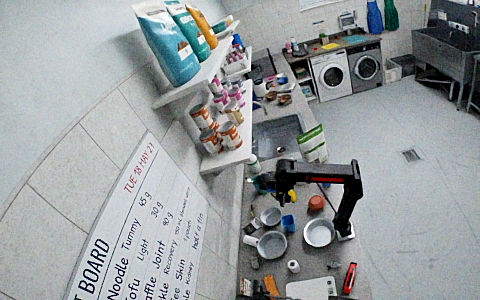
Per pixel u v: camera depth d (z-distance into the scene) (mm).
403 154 1987
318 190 1138
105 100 496
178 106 784
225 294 801
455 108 1985
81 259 309
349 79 3014
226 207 1087
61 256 279
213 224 905
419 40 2224
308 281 787
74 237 323
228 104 1043
